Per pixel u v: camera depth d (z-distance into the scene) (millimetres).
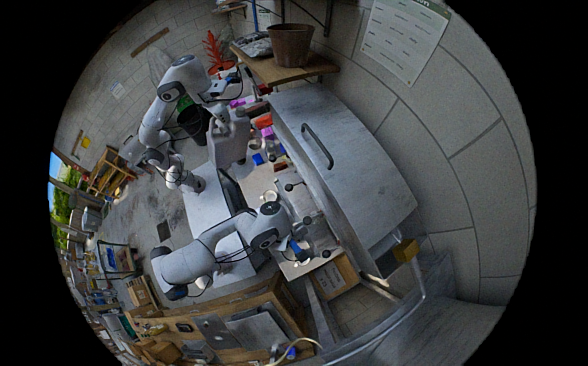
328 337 301
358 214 302
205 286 595
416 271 247
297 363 550
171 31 596
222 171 1417
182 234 1691
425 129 283
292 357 577
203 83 326
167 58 914
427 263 357
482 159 138
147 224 1706
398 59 219
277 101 395
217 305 1150
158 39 568
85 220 978
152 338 524
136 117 1316
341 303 1187
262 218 470
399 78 261
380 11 125
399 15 97
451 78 123
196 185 1041
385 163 337
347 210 305
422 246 455
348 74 422
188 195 1121
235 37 1185
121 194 1853
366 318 773
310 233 915
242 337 664
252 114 1316
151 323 616
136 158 1478
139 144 1356
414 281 550
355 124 371
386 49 224
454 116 175
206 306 1266
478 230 178
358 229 293
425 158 328
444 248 331
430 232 395
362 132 364
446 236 318
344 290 1298
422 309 221
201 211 1083
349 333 700
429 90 203
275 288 995
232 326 691
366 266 326
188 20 595
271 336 678
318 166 333
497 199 106
